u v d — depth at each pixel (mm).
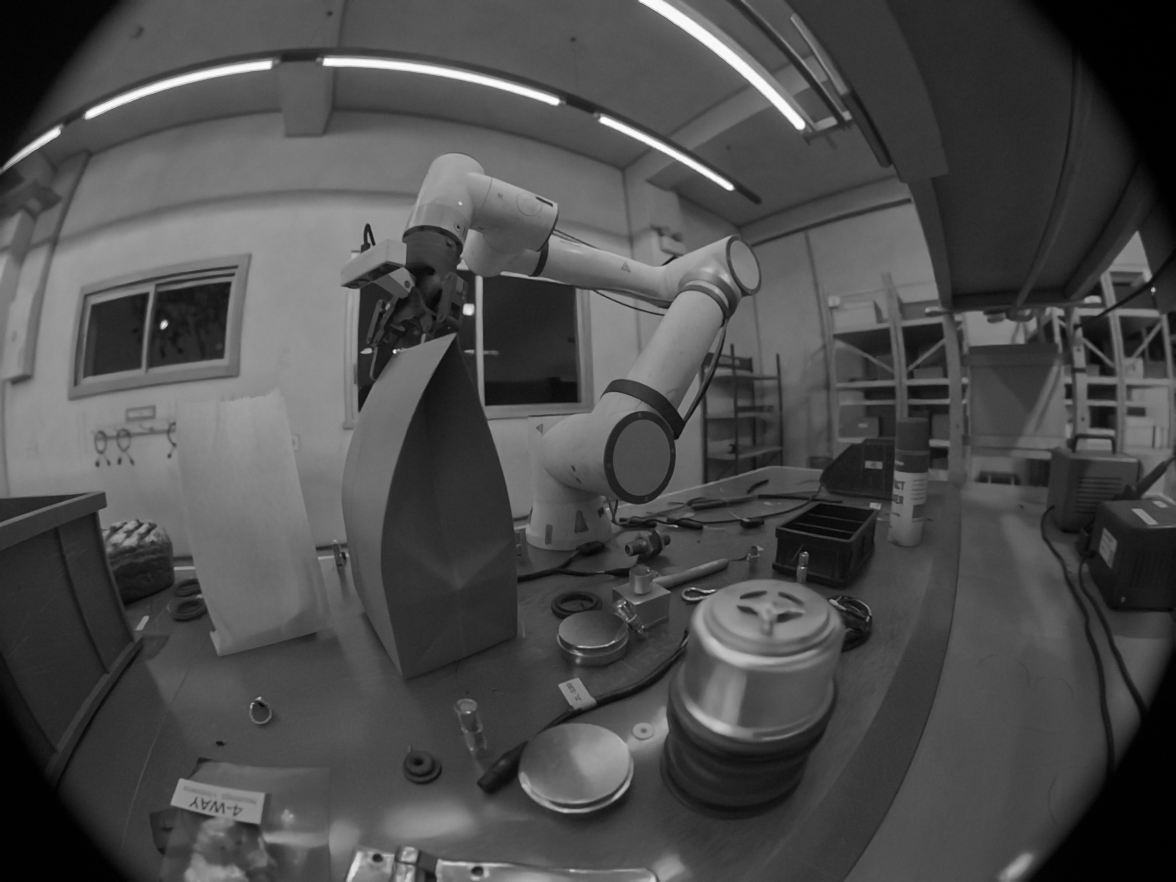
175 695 116
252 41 593
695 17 415
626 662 268
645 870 81
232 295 1438
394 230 1959
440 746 170
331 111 1540
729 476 3827
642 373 491
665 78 1706
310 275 1699
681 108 2021
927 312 568
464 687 236
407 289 342
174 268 1131
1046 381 355
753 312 4103
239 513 261
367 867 64
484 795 134
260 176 1374
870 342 2511
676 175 2636
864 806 79
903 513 382
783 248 3621
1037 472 1394
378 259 282
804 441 3737
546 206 425
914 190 222
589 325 2814
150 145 690
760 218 3701
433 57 958
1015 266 294
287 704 170
